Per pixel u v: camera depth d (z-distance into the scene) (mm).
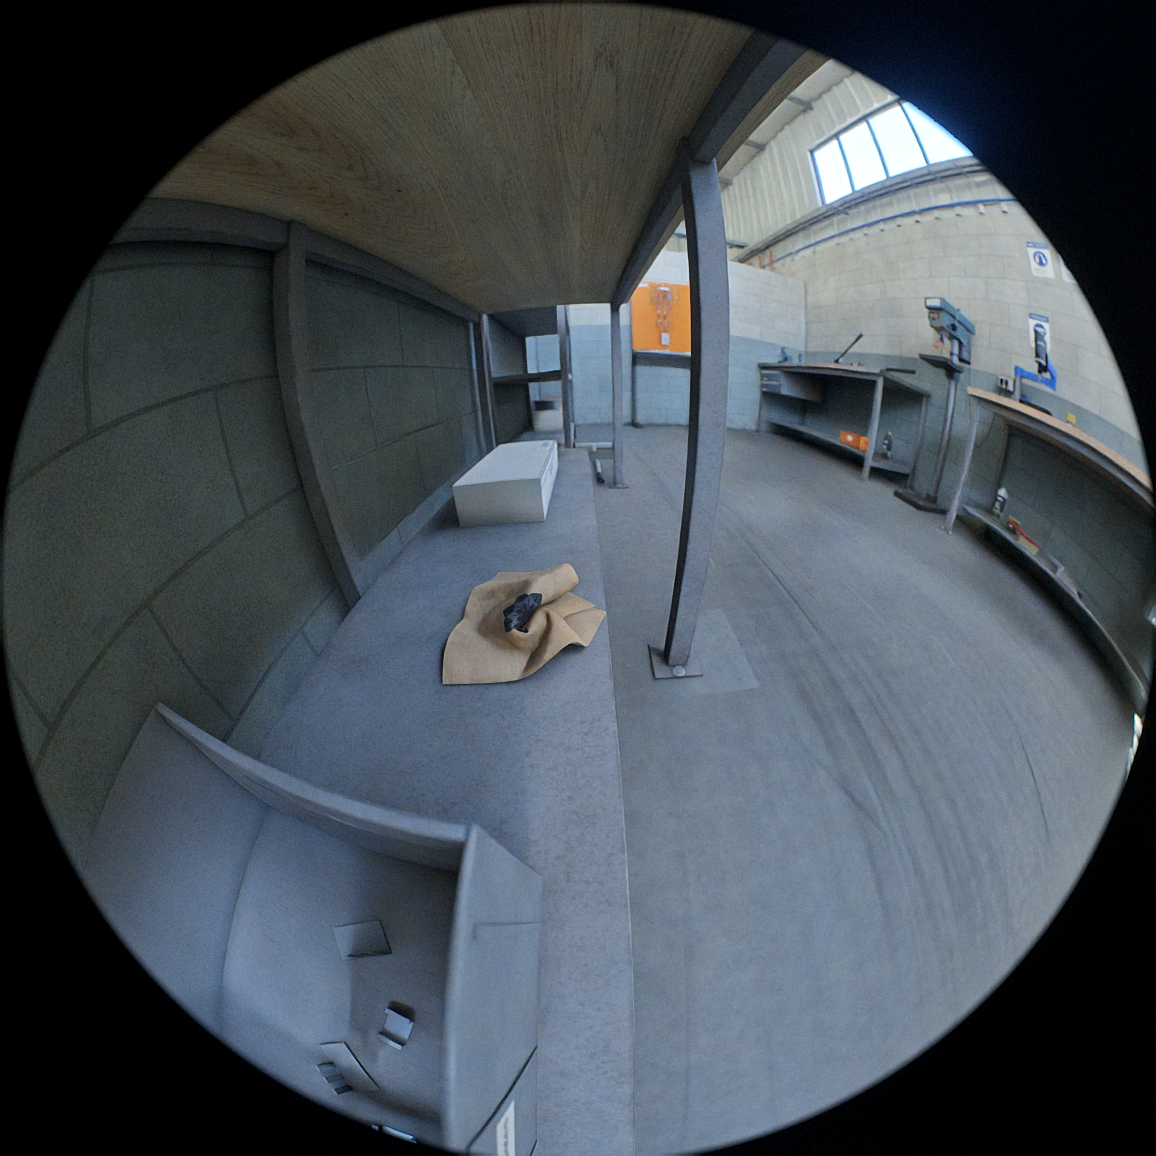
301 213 137
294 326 256
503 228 401
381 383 610
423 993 86
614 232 448
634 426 3415
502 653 388
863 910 171
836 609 697
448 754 278
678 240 4625
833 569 855
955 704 375
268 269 186
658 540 1037
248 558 310
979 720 314
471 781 255
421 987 90
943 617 602
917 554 923
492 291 816
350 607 524
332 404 459
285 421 350
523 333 2090
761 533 1068
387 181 161
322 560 481
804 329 2704
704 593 791
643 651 642
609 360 3178
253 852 136
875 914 156
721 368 320
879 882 193
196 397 170
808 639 624
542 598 403
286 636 383
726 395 339
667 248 4769
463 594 503
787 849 291
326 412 447
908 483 1828
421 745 284
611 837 212
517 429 2271
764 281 2430
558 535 661
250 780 123
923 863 176
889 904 156
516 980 79
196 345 136
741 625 683
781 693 519
